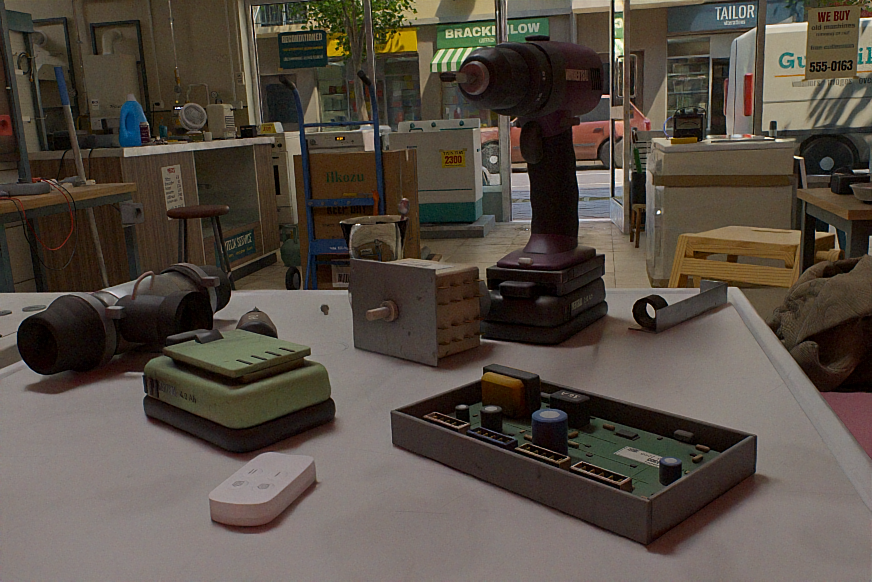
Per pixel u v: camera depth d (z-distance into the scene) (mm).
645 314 674
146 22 8038
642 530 334
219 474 425
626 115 6540
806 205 2054
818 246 2427
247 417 446
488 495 387
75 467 443
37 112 6299
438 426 422
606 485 347
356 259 632
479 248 6444
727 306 726
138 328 617
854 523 345
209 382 464
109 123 4664
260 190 5900
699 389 517
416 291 591
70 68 8258
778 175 3605
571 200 675
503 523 359
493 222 7634
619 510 341
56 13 8205
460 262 5861
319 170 4289
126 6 8043
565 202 670
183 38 7999
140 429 495
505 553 335
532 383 455
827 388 654
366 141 7263
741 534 340
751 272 2428
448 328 595
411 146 7111
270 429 456
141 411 527
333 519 371
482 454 399
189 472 429
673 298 767
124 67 7890
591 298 681
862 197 1715
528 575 318
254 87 8131
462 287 610
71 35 8225
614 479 361
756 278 2414
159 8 7980
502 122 7726
